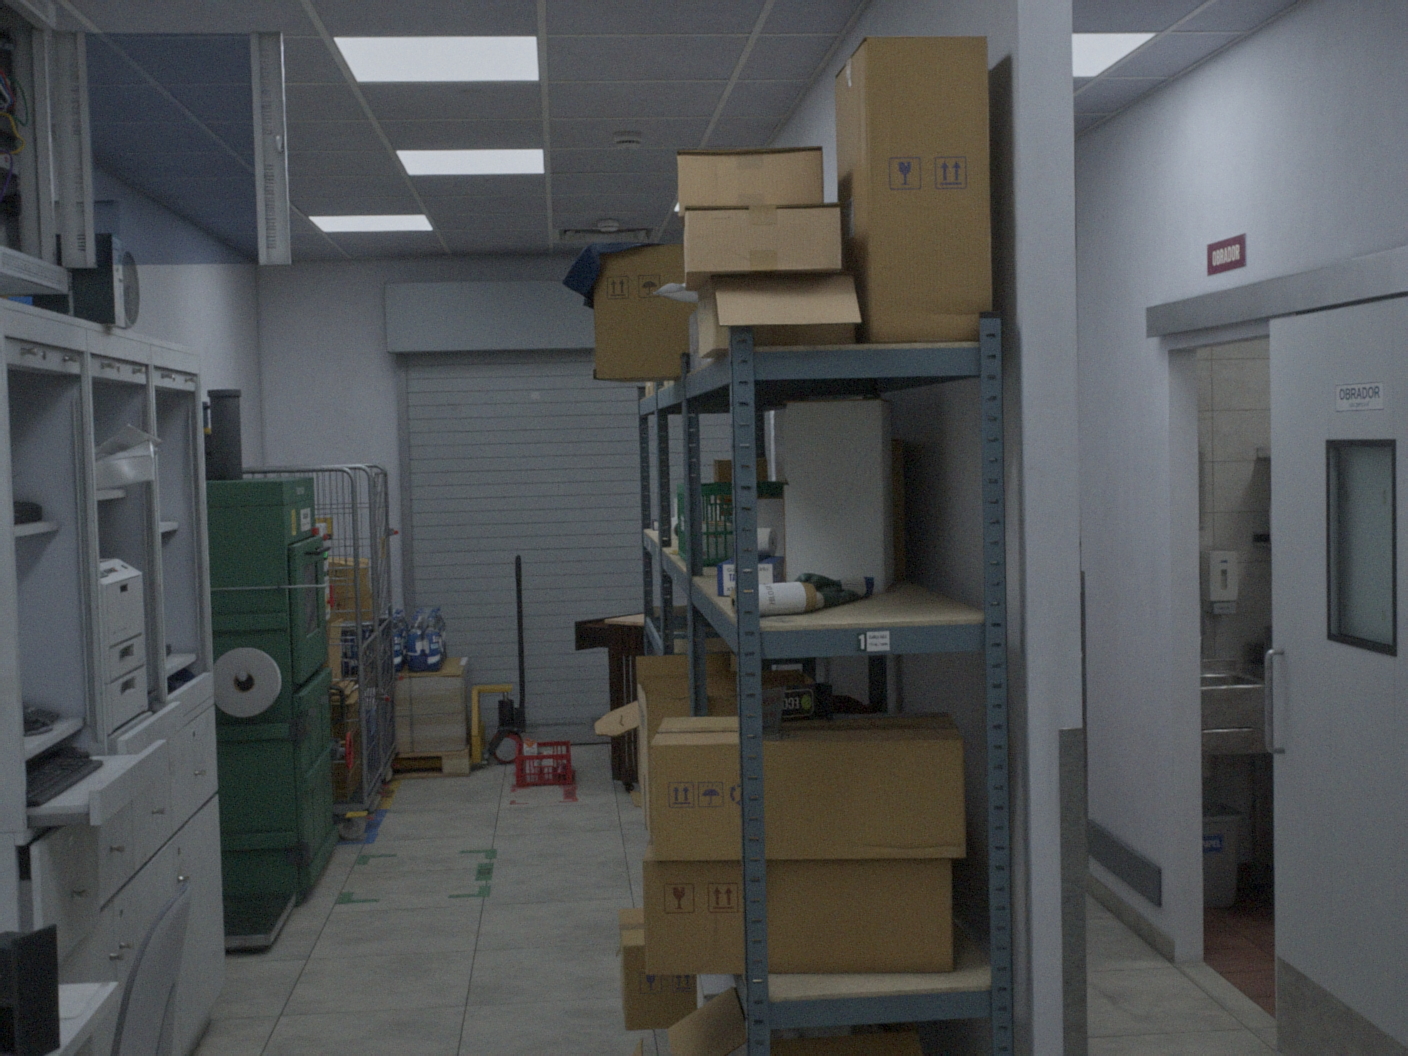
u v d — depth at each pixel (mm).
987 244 3069
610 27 4619
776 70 5211
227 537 6621
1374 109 4166
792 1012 3090
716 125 6101
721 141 6425
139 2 4243
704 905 3217
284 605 6654
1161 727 5790
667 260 4331
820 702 3420
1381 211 4146
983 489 3068
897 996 3106
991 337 3059
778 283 3065
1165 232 5612
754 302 3027
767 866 3205
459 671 9399
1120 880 6272
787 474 3655
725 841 3188
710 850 3191
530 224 8680
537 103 5618
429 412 9980
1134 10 4581
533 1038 5157
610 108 5734
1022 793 3159
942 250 3060
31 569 4030
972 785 3549
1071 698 3101
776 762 3173
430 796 8786
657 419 5367
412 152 6488
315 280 9987
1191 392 5635
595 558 10108
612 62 5043
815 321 3000
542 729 10130
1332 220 4408
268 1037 5226
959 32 3466
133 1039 2828
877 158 3044
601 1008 5415
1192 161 5357
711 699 4336
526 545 10068
